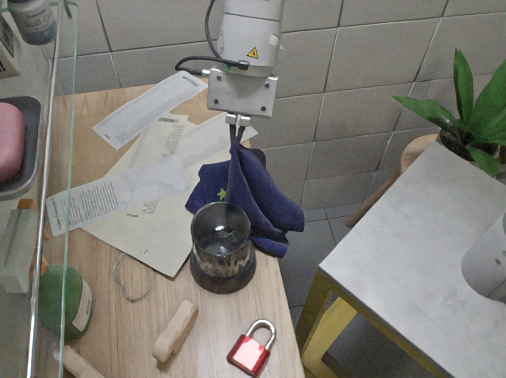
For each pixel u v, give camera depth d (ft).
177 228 2.396
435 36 3.534
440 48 3.652
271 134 4.195
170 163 2.609
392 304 2.283
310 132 4.272
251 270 2.195
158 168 2.592
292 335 2.092
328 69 3.644
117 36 3.037
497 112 3.527
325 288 2.520
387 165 4.995
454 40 3.604
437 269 2.391
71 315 1.900
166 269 2.236
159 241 2.347
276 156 4.494
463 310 2.266
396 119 4.337
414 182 2.705
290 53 3.428
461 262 2.410
